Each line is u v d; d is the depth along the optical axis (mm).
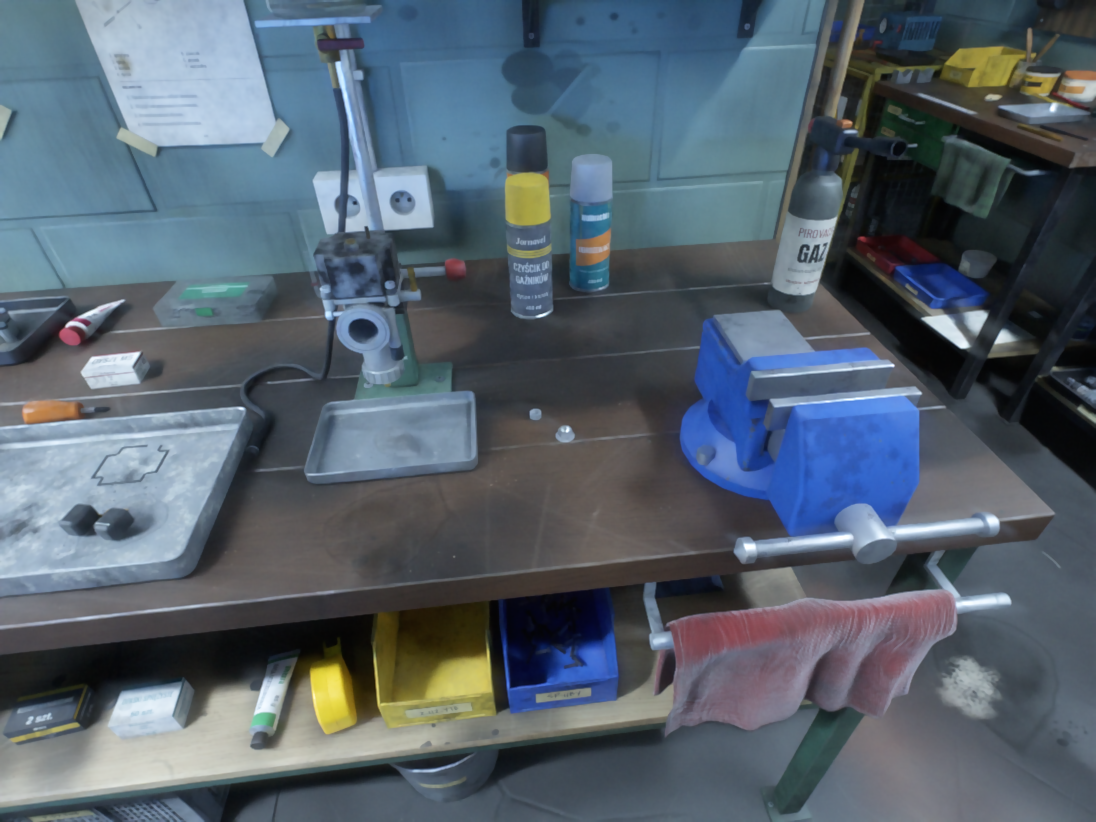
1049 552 1630
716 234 1087
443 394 723
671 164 999
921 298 2308
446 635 927
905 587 721
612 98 926
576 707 840
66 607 522
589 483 624
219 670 895
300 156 929
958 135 1981
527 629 914
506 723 825
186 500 613
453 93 898
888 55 2428
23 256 975
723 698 670
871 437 469
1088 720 1288
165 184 932
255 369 804
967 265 2447
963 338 2103
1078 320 1797
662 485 619
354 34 838
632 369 783
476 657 897
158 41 814
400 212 964
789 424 480
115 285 1012
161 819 1109
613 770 1233
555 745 1274
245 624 542
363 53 855
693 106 947
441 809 1185
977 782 1200
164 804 1071
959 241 2718
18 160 888
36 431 679
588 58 889
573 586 562
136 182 925
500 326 876
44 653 923
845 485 471
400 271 588
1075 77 1983
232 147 910
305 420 716
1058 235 2241
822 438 466
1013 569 1590
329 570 546
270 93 872
